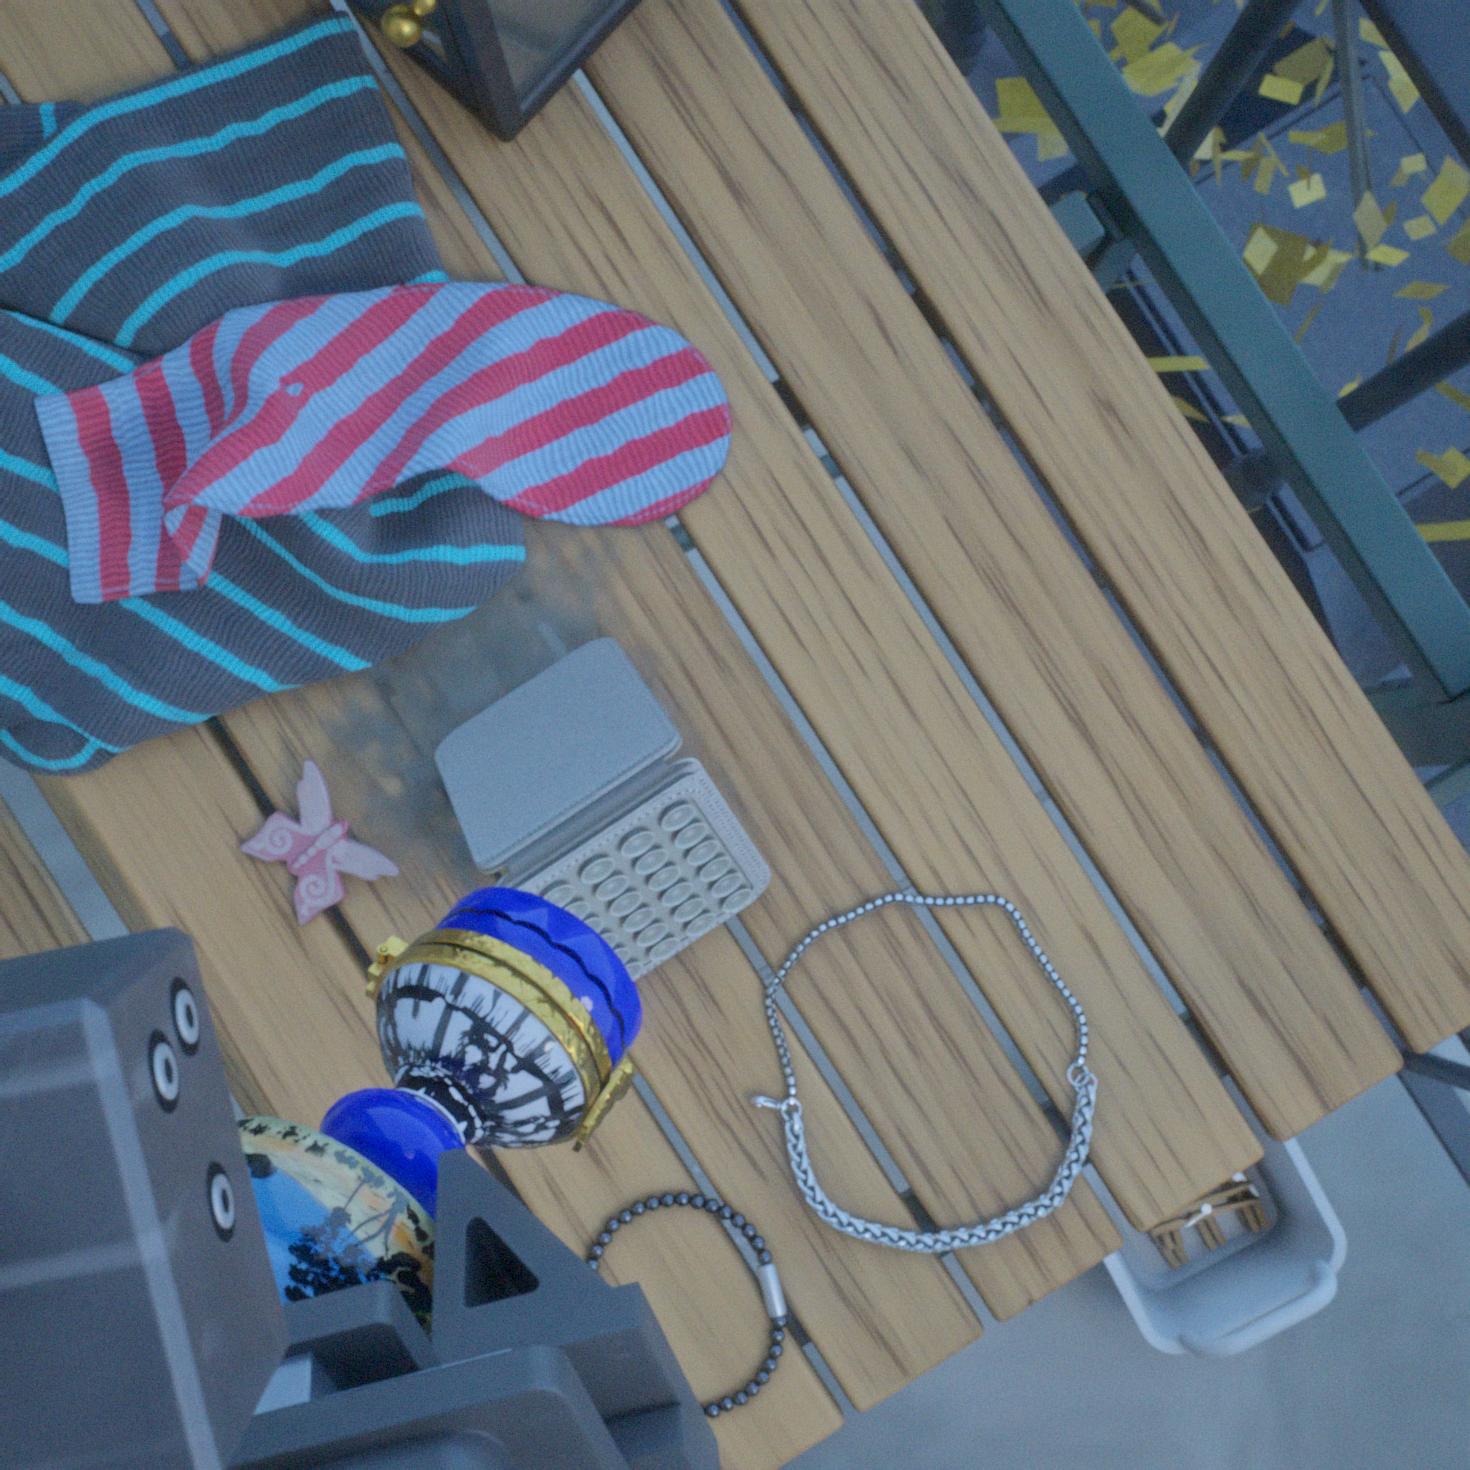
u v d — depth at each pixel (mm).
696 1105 660
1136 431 665
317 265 664
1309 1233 1329
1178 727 663
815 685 663
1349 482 701
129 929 945
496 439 647
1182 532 665
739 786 663
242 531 650
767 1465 657
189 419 647
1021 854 662
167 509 603
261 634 648
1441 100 553
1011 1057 1388
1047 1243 659
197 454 649
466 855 662
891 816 662
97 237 646
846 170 669
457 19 565
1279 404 702
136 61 669
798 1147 654
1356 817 662
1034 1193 659
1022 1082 661
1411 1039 661
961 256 667
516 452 656
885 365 666
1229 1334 1383
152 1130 190
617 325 663
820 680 663
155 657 645
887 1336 658
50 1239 185
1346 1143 1387
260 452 610
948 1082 660
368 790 663
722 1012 661
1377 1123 1387
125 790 663
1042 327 666
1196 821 662
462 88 640
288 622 652
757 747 663
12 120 664
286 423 616
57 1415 188
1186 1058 660
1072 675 664
